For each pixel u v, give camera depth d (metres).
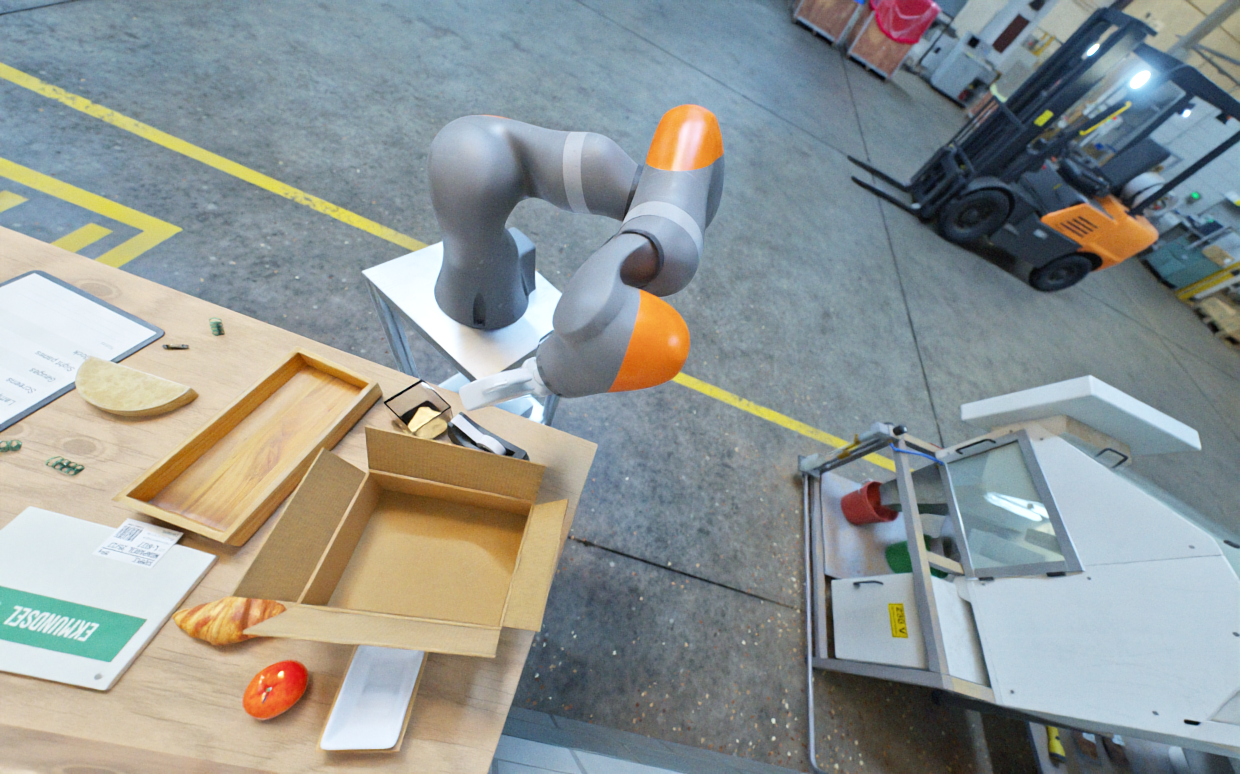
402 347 1.220
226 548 0.560
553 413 1.672
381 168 2.269
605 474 1.820
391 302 0.963
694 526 1.849
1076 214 4.544
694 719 1.462
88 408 0.583
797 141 4.971
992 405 1.494
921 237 4.835
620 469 1.860
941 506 1.677
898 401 2.937
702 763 1.197
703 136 0.576
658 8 5.683
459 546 0.660
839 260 3.743
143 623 0.490
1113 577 1.092
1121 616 1.051
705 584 1.730
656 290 0.576
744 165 4.050
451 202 0.694
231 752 0.473
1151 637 0.990
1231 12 9.343
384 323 1.112
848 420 2.625
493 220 0.744
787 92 5.878
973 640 1.378
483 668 0.595
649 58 4.592
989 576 1.364
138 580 0.507
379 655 0.542
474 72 3.120
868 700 1.730
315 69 2.486
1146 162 4.334
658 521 1.798
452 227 0.744
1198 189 9.095
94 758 0.410
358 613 0.499
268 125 2.134
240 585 0.415
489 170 0.681
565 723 1.244
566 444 0.823
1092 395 1.221
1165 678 0.947
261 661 0.518
